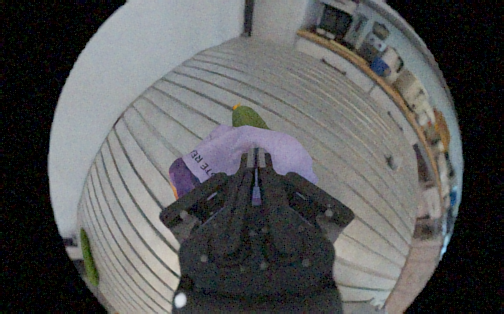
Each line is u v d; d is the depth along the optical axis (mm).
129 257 119
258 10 350
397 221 180
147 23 90
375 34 199
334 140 234
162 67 258
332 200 72
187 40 255
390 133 283
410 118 276
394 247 161
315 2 219
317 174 206
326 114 261
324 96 280
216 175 93
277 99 265
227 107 247
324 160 216
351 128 253
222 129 210
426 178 336
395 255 144
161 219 59
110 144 191
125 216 149
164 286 115
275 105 249
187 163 154
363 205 192
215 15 227
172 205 69
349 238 181
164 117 223
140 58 167
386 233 170
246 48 352
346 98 296
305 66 332
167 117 237
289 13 311
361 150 235
